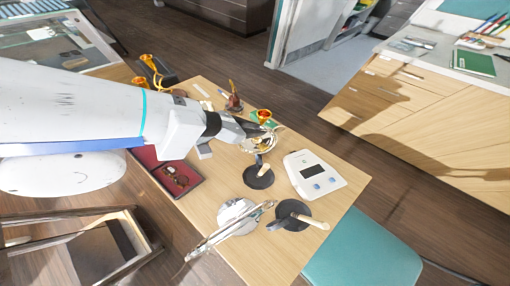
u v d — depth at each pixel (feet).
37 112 0.391
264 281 1.337
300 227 1.568
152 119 0.567
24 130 0.398
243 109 2.504
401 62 2.781
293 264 1.409
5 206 3.631
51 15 3.019
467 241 3.511
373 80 3.295
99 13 10.319
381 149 4.821
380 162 4.592
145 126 0.562
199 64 7.242
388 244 2.268
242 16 7.794
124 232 3.012
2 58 0.391
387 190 4.121
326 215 1.649
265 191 1.773
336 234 2.315
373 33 9.824
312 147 2.131
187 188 1.746
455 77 2.430
